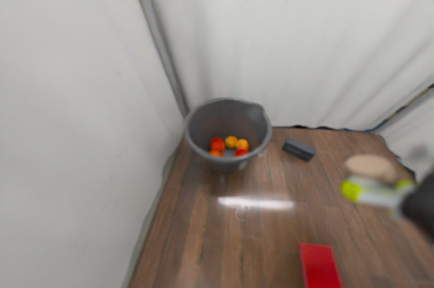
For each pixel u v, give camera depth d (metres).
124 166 0.388
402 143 0.693
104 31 0.306
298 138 0.779
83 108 0.275
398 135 0.722
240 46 0.508
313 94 0.670
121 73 0.363
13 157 0.195
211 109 0.604
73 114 0.256
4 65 0.178
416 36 0.460
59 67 0.239
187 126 0.485
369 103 0.691
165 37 0.494
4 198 0.192
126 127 0.403
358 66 0.540
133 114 0.428
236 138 0.747
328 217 0.529
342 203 0.563
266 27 0.463
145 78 0.478
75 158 0.270
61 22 0.242
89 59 0.292
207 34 0.476
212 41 0.491
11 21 0.186
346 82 0.595
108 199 0.353
